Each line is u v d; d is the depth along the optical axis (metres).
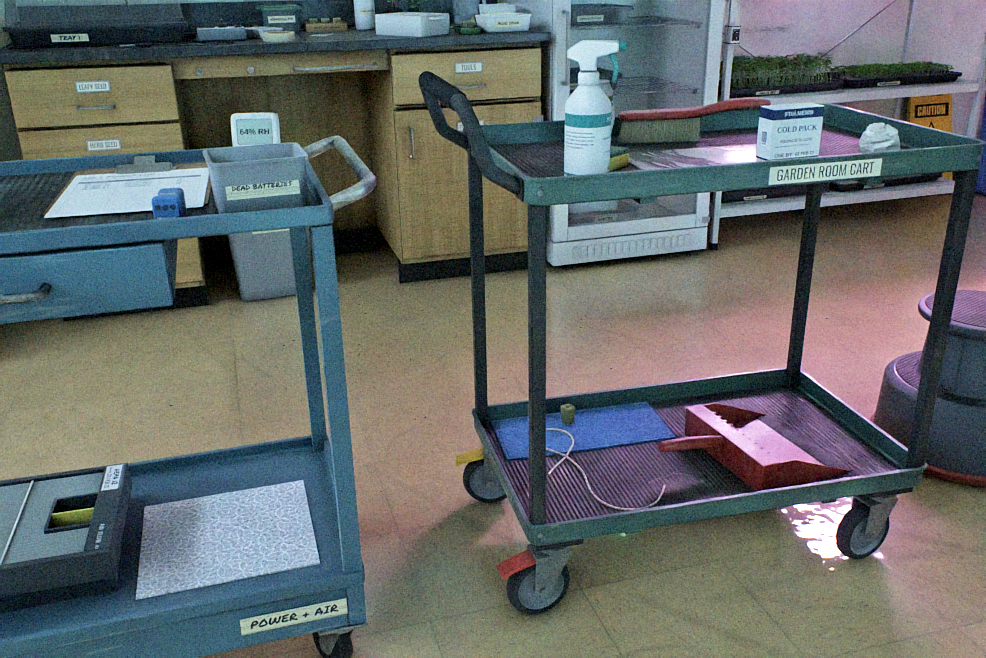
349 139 3.734
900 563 1.880
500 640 1.688
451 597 1.802
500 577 1.856
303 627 1.532
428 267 3.532
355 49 3.040
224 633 1.492
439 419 2.489
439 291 3.432
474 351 1.988
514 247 3.502
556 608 1.767
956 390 2.160
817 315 3.137
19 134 2.885
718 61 3.470
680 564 1.886
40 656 1.413
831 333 2.990
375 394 2.638
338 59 3.112
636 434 2.003
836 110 1.959
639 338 2.981
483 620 1.739
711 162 1.640
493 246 3.474
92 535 1.500
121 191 1.462
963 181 1.587
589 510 1.743
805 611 1.749
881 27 4.315
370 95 3.623
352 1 3.587
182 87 3.488
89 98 2.903
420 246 3.391
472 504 2.103
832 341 2.930
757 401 2.149
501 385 2.677
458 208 3.380
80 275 1.221
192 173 1.576
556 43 3.268
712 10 3.391
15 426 2.502
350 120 3.708
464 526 2.023
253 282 3.342
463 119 1.384
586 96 1.455
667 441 1.823
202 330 3.116
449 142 3.282
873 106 4.457
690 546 1.941
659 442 1.828
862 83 3.838
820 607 1.759
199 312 3.275
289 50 2.982
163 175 1.565
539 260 1.451
